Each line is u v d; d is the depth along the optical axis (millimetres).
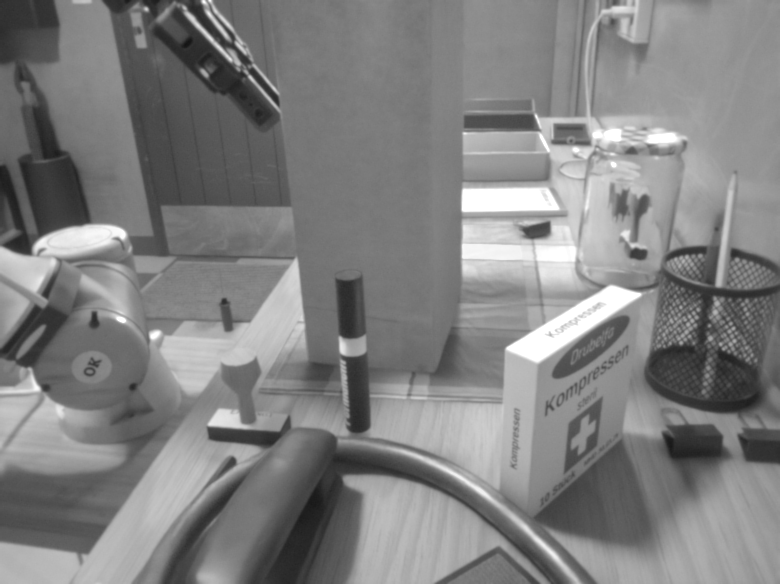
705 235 705
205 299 2665
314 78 460
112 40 2711
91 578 368
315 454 381
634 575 358
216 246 3043
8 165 3017
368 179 483
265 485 347
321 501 399
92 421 691
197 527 371
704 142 717
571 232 825
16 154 2988
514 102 1436
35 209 2847
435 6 466
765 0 567
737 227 615
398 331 531
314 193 498
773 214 538
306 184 496
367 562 371
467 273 720
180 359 853
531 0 2440
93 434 695
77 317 531
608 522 392
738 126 620
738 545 374
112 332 542
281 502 335
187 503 418
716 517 393
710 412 485
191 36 443
